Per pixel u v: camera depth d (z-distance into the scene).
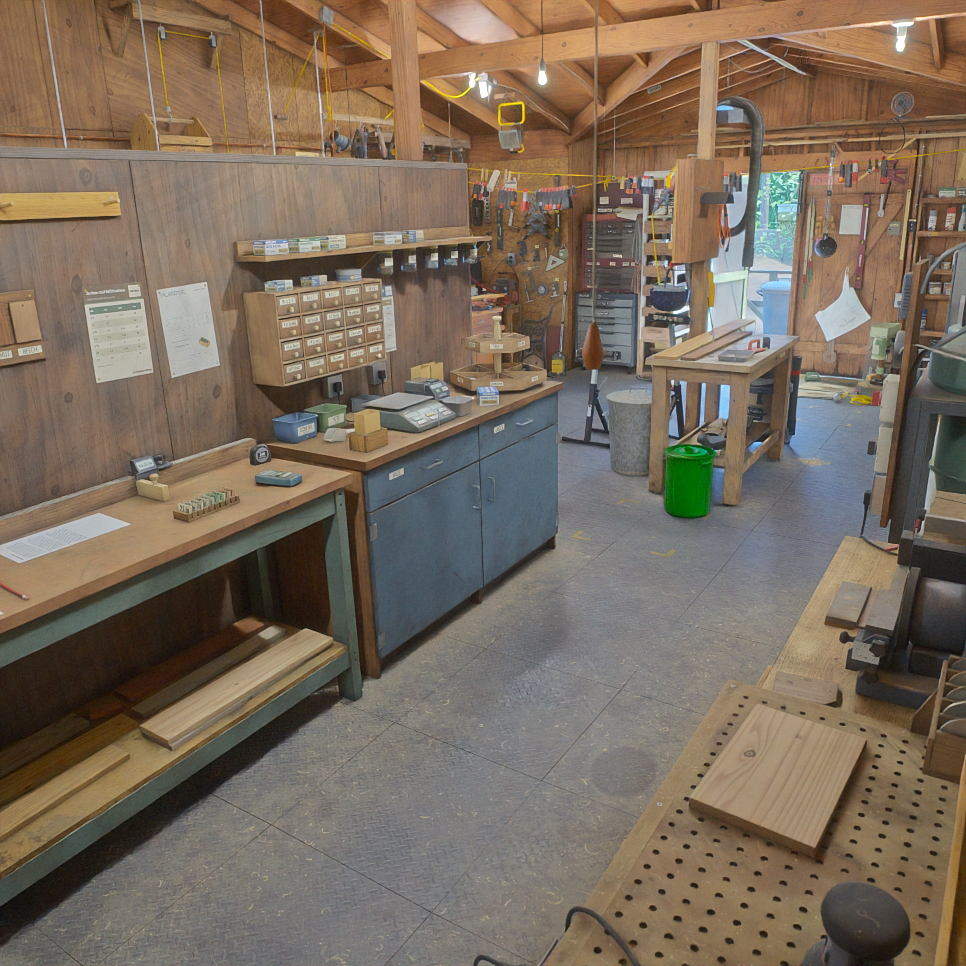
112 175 2.480
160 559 2.199
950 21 5.128
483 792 2.547
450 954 1.986
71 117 5.175
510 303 8.842
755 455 5.101
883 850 1.140
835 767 1.286
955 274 5.951
